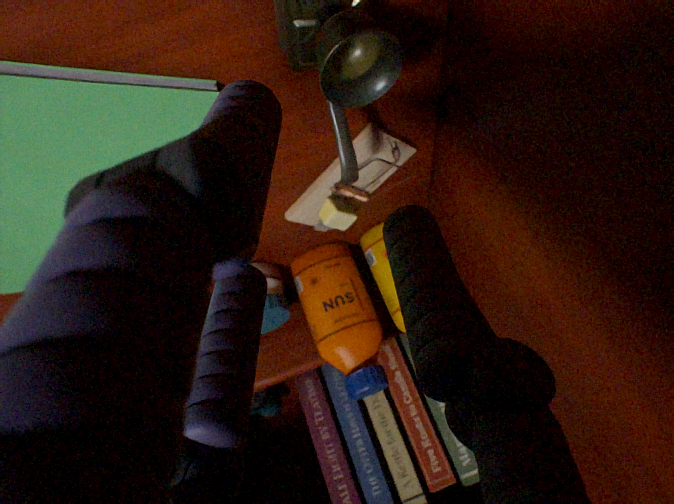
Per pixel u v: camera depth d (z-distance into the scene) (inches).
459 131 11.40
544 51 7.09
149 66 8.08
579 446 11.23
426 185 15.00
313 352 16.77
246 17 7.95
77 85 7.48
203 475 3.16
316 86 9.82
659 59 5.21
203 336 3.95
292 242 15.06
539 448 2.39
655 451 8.13
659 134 5.57
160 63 8.10
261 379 16.53
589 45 6.15
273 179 11.97
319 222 13.35
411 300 3.37
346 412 16.81
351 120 11.12
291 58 8.07
